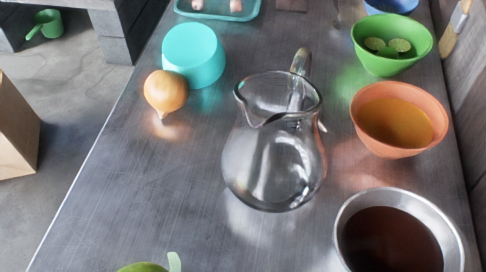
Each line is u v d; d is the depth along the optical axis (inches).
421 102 24.54
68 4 69.53
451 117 26.42
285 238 21.30
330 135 25.75
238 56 31.18
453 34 21.91
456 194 22.66
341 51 31.15
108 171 24.50
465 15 20.92
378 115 24.50
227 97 28.30
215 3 35.84
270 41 32.26
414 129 23.69
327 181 23.51
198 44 28.03
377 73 28.71
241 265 20.43
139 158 25.07
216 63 28.10
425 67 29.64
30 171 63.73
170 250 21.08
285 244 21.08
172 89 25.45
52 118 71.90
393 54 27.69
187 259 20.73
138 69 30.57
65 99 74.95
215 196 23.11
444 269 18.88
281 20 34.07
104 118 71.48
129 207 22.83
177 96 25.74
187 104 27.98
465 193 22.69
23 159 61.34
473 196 22.37
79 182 24.05
